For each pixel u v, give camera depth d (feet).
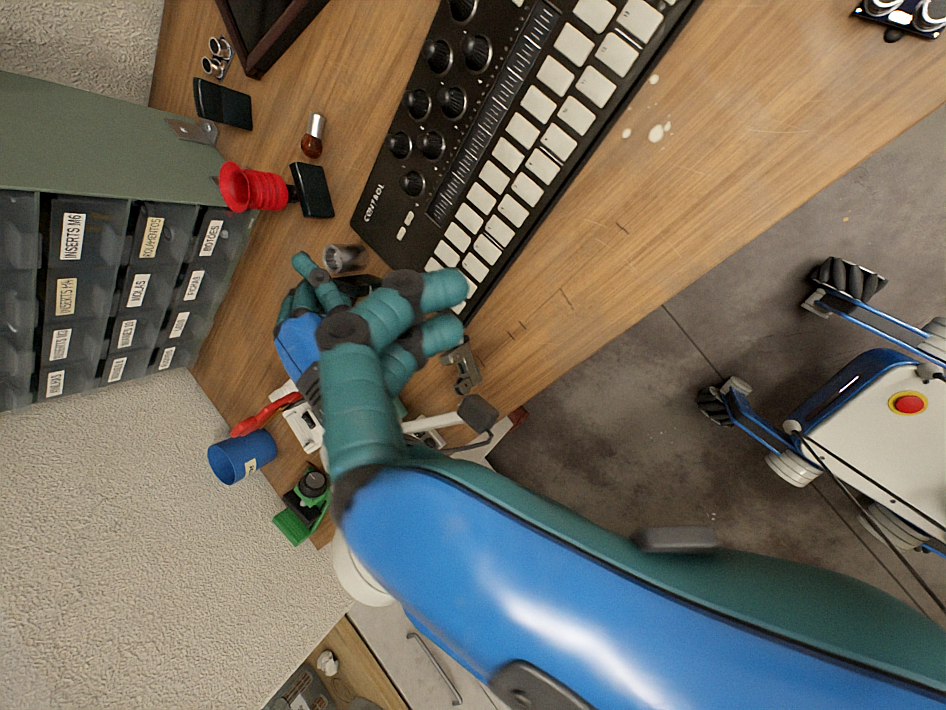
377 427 0.308
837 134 0.815
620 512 4.578
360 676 2.885
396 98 1.240
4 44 1.409
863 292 2.811
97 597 1.699
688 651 0.185
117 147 1.364
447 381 1.472
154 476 2.040
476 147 1.103
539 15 0.942
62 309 1.453
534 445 4.868
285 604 2.098
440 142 1.140
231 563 2.045
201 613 1.871
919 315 2.965
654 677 0.183
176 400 2.304
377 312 0.393
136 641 1.701
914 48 0.742
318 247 1.583
